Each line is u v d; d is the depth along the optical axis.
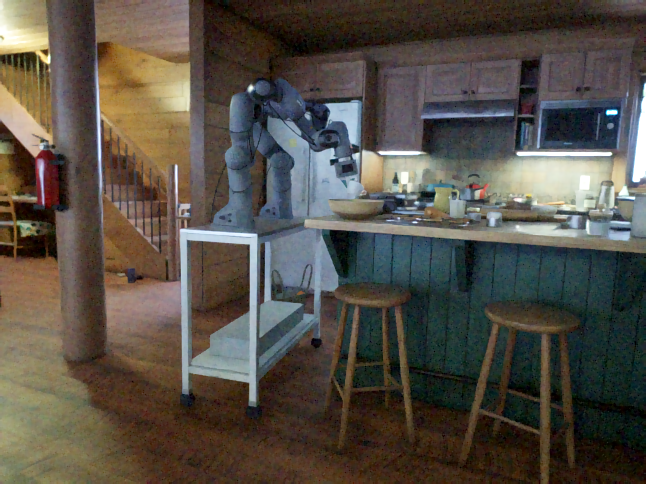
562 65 3.638
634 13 3.595
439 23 3.946
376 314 2.385
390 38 4.403
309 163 4.248
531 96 4.107
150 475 1.712
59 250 2.658
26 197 5.960
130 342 3.048
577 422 2.056
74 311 2.676
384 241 2.325
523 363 2.120
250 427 2.058
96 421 2.072
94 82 2.605
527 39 4.086
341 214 2.135
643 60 3.746
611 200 3.852
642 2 3.376
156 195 5.944
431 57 4.079
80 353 2.710
